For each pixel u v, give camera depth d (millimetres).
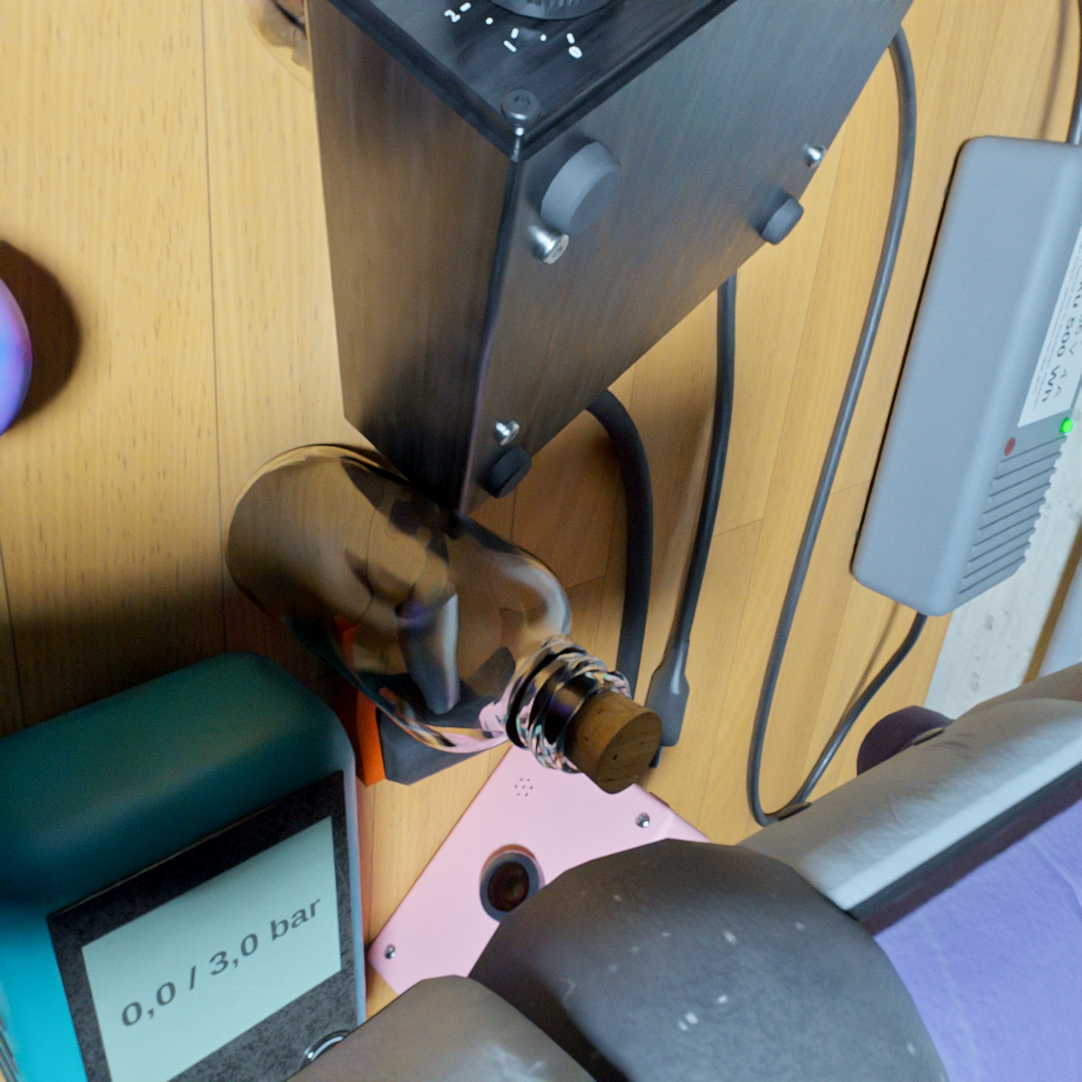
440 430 185
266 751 190
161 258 182
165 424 194
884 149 332
